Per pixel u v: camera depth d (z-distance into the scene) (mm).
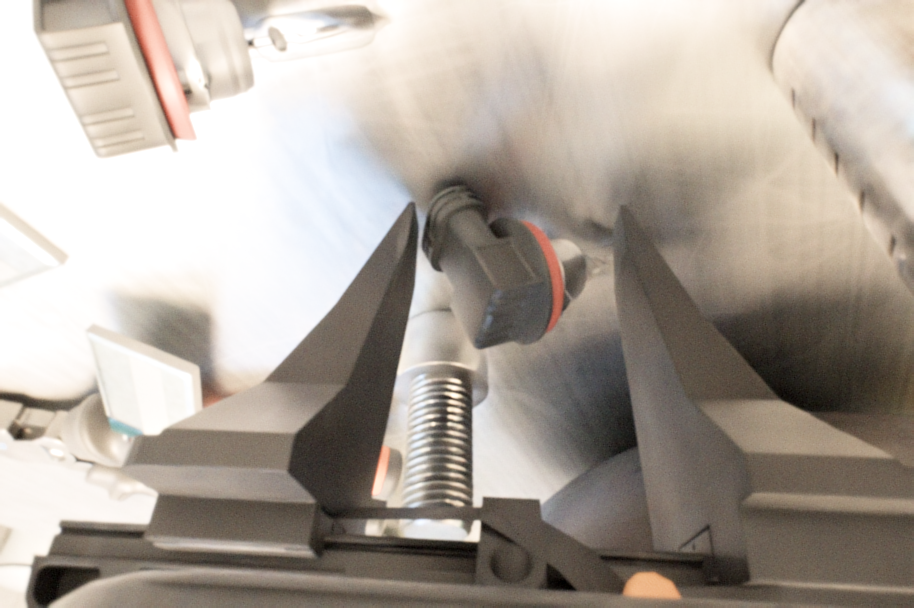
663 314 123
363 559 108
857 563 85
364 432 131
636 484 180
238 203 158
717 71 130
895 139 91
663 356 120
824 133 108
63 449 226
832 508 89
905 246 88
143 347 176
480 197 156
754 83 132
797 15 118
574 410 236
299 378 115
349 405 118
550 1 119
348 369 116
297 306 189
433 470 162
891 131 92
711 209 159
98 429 213
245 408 103
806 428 97
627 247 137
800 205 158
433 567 106
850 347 205
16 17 122
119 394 193
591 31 124
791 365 213
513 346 205
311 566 107
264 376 219
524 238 139
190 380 176
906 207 87
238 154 147
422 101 136
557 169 150
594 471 211
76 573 115
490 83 132
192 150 146
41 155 147
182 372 174
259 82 132
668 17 122
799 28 117
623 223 143
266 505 105
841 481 86
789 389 224
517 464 271
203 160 148
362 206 159
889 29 99
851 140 100
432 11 121
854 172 99
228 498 106
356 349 119
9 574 2062
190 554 110
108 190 155
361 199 157
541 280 135
